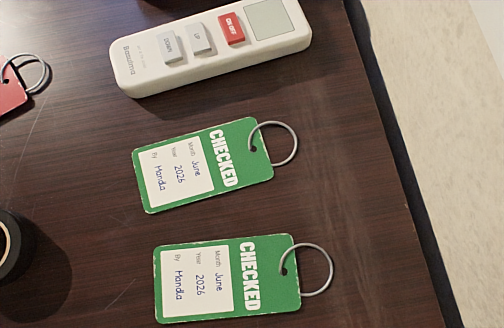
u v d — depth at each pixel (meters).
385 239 0.236
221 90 0.268
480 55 0.168
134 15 0.289
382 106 0.295
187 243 0.238
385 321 0.223
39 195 0.251
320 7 0.285
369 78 0.310
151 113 0.265
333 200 0.244
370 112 0.260
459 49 0.182
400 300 0.225
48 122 0.266
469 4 0.168
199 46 0.252
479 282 0.206
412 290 0.227
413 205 0.274
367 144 0.253
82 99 0.270
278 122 0.257
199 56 0.255
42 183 0.254
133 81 0.251
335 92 0.265
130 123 0.264
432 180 0.237
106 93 0.271
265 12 0.262
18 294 0.234
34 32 0.288
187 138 0.257
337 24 0.280
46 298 0.233
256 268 0.232
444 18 0.189
